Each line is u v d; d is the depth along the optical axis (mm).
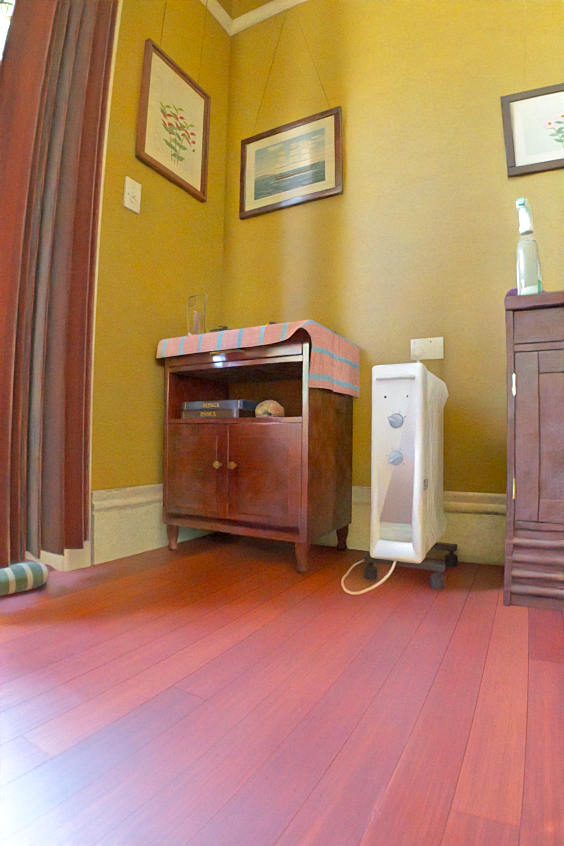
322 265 1844
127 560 1509
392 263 1699
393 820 442
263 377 1793
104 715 632
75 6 1187
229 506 1522
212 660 824
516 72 1474
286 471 1415
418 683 739
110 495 1516
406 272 1672
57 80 1199
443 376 1597
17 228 1056
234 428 1521
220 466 1545
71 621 977
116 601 1118
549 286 1430
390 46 1713
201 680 750
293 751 567
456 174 1584
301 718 643
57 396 1185
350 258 1784
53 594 1144
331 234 1827
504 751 548
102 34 1273
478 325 1542
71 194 1198
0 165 1041
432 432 1360
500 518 1473
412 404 1194
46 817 427
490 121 1523
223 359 1547
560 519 1040
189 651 858
